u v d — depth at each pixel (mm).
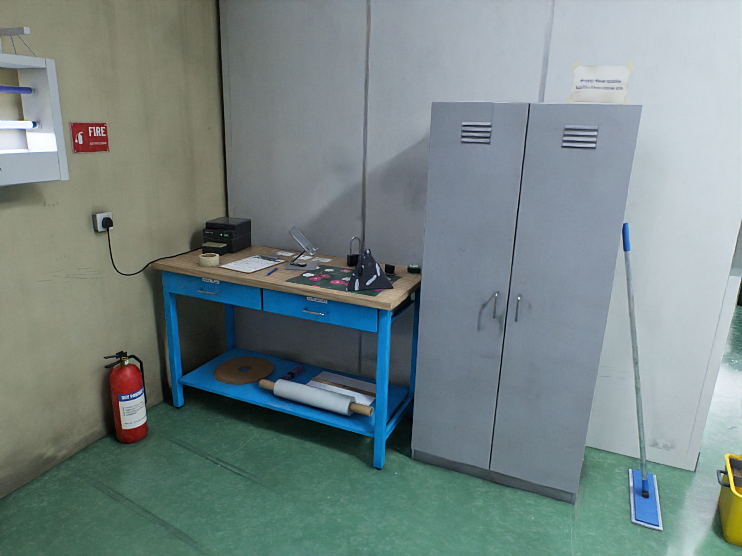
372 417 2710
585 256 2083
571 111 1973
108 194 2603
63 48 2280
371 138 2902
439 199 2267
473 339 2366
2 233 2156
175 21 2831
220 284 2686
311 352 3441
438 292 2377
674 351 2547
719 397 3412
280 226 3291
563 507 2375
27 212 2240
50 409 2473
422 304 2425
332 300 2435
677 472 2642
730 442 2912
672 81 2274
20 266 2246
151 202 2863
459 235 2271
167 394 3189
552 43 2426
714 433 2997
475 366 2395
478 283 2291
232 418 3004
